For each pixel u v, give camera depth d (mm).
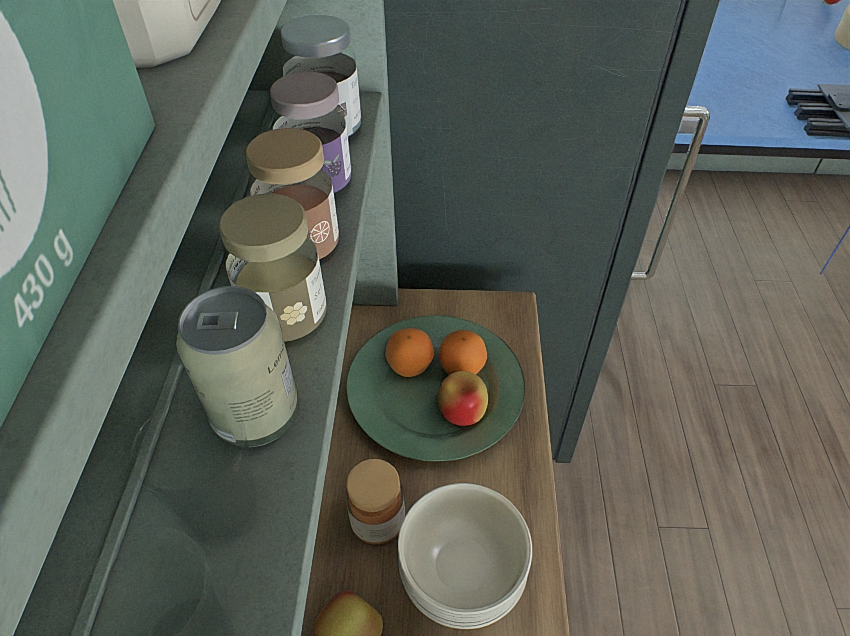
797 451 1955
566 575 1705
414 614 782
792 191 2811
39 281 154
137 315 180
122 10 231
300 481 461
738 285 2425
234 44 262
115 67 191
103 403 163
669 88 931
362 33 766
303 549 428
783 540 1769
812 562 1728
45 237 156
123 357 173
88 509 446
